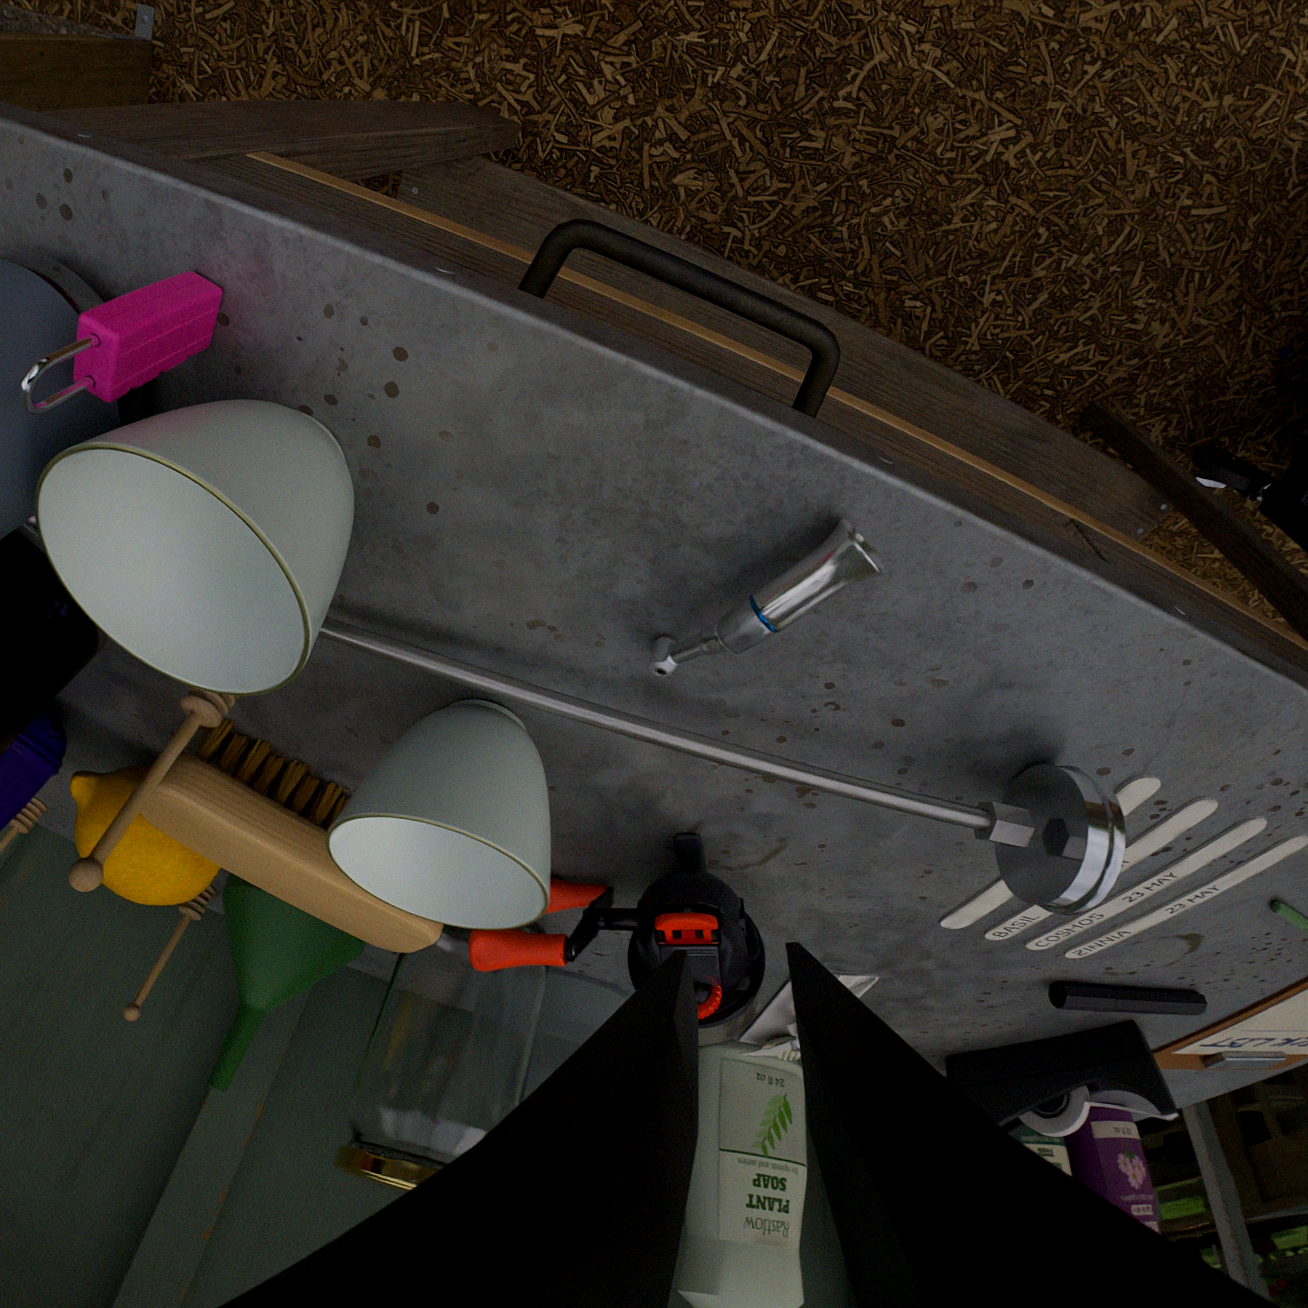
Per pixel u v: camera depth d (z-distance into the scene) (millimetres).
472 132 695
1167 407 910
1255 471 830
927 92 770
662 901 252
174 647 182
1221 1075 412
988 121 770
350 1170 246
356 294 177
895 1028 393
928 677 212
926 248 878
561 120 884
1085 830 185
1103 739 214
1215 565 1031
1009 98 749
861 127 812
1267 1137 2170
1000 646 200
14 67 696
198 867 324
